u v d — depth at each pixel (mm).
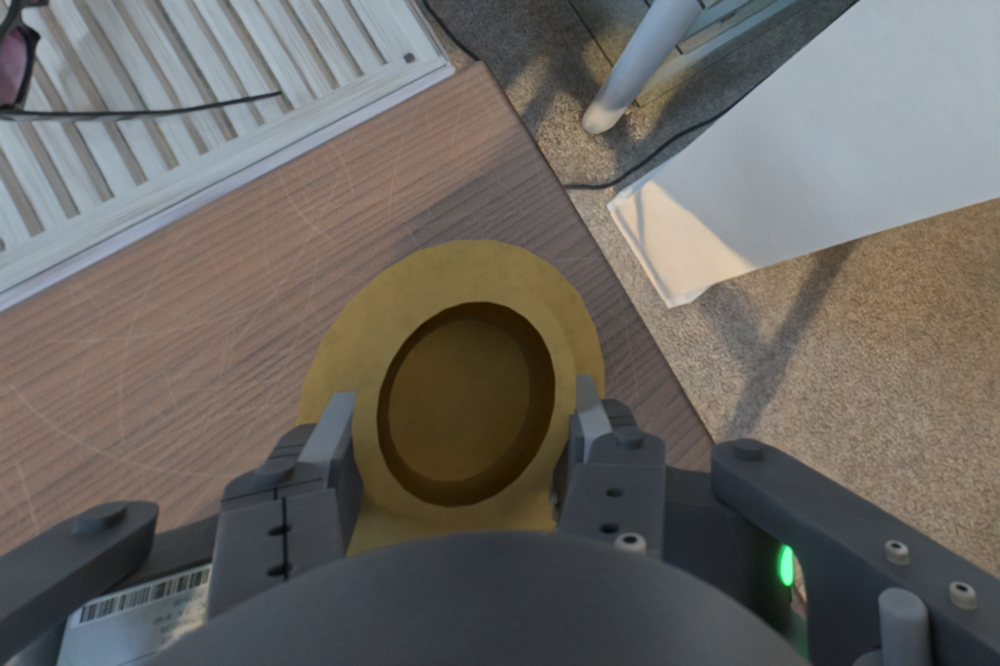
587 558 56
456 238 354
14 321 314
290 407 320
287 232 341
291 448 156
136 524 121
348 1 841
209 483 308
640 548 91
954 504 1042
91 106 615
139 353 317
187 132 621
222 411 316
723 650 52
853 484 1022
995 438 1083
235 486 130
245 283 331
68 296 320
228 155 620
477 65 385
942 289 1141
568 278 358
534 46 1139
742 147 668
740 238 756
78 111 612
